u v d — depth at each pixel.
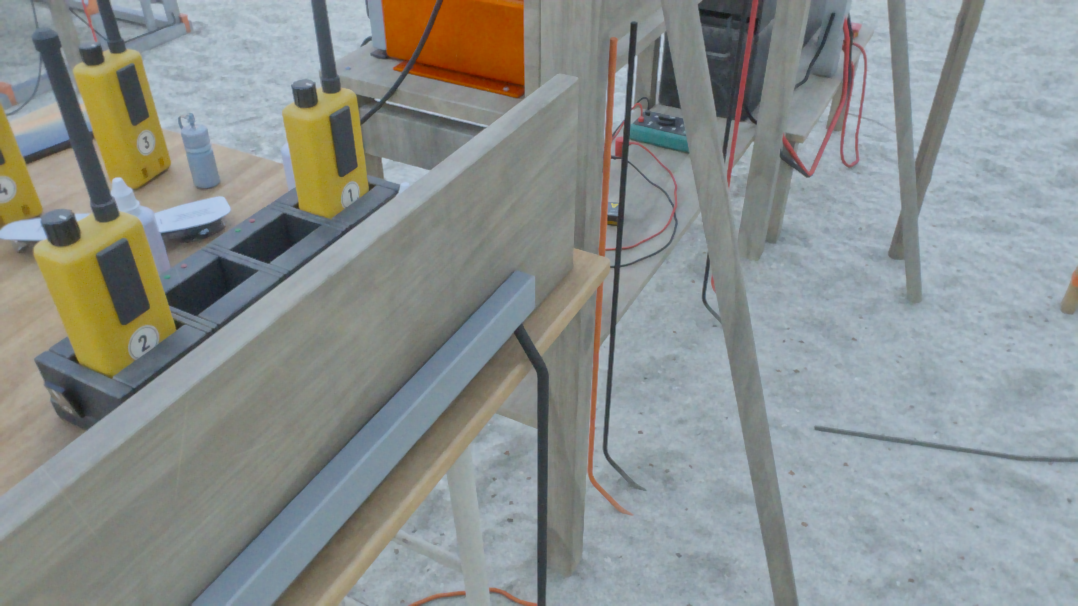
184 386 0.372
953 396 1.696
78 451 0.342
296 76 2.936
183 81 2.900
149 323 0.567
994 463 1.557
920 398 1.691
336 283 0.445
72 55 2.730
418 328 0.534
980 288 1.980
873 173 2.408
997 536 1.430
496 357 0.649
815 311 1.910
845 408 1.668
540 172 0.626
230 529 0.426
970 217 2.225
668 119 1.833
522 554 1.399
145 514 0.371
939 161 2.465
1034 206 2.269
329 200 0.698
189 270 0.640
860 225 2.193
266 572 0.434
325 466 0.483
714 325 1.869
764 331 1.853
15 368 0.638
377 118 1.037
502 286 0.618
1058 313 1.905
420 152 1.033
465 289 0.574
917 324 1.875
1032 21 3.381
